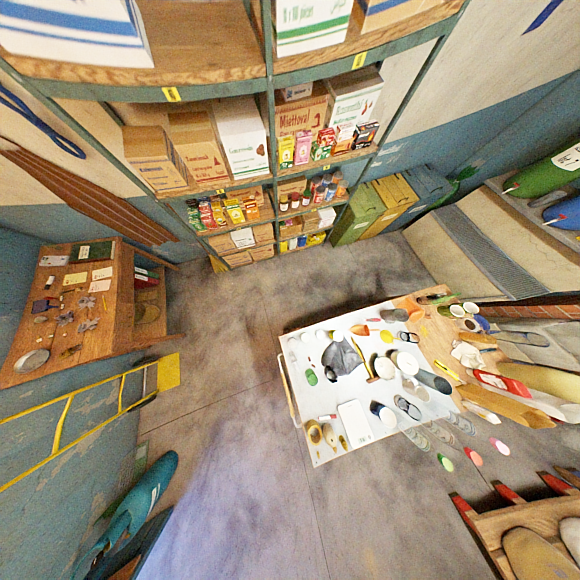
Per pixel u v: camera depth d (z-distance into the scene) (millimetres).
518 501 1384
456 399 935
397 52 653
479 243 1728
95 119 810
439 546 1367
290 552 1326
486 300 1689
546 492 1489
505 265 1643
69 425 1189
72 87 522
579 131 1517
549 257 1511
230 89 574
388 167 1630
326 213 1572
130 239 1497
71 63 502
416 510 1406
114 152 916
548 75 1440
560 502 1379
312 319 1878
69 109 781
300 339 1024
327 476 1437
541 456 1551
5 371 1030
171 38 573
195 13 619
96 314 1130
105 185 1049
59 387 1179
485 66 1173
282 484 1418
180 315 1881
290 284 2028
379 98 1059
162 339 1473
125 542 1135
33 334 1092
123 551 1274
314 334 1036
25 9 457
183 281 2029
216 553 1327
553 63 1372
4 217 1141
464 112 1403
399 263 2145
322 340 1023
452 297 1072
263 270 2093
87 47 491
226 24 611
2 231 1193
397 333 1039
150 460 1472
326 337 1030
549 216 1435
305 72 598
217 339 1791
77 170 963
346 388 935
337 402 912
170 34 578
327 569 1312
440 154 1737
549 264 1521
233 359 1723
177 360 1713
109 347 1060
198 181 837
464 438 1553
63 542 1147
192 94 563
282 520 1364
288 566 1311
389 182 1670
